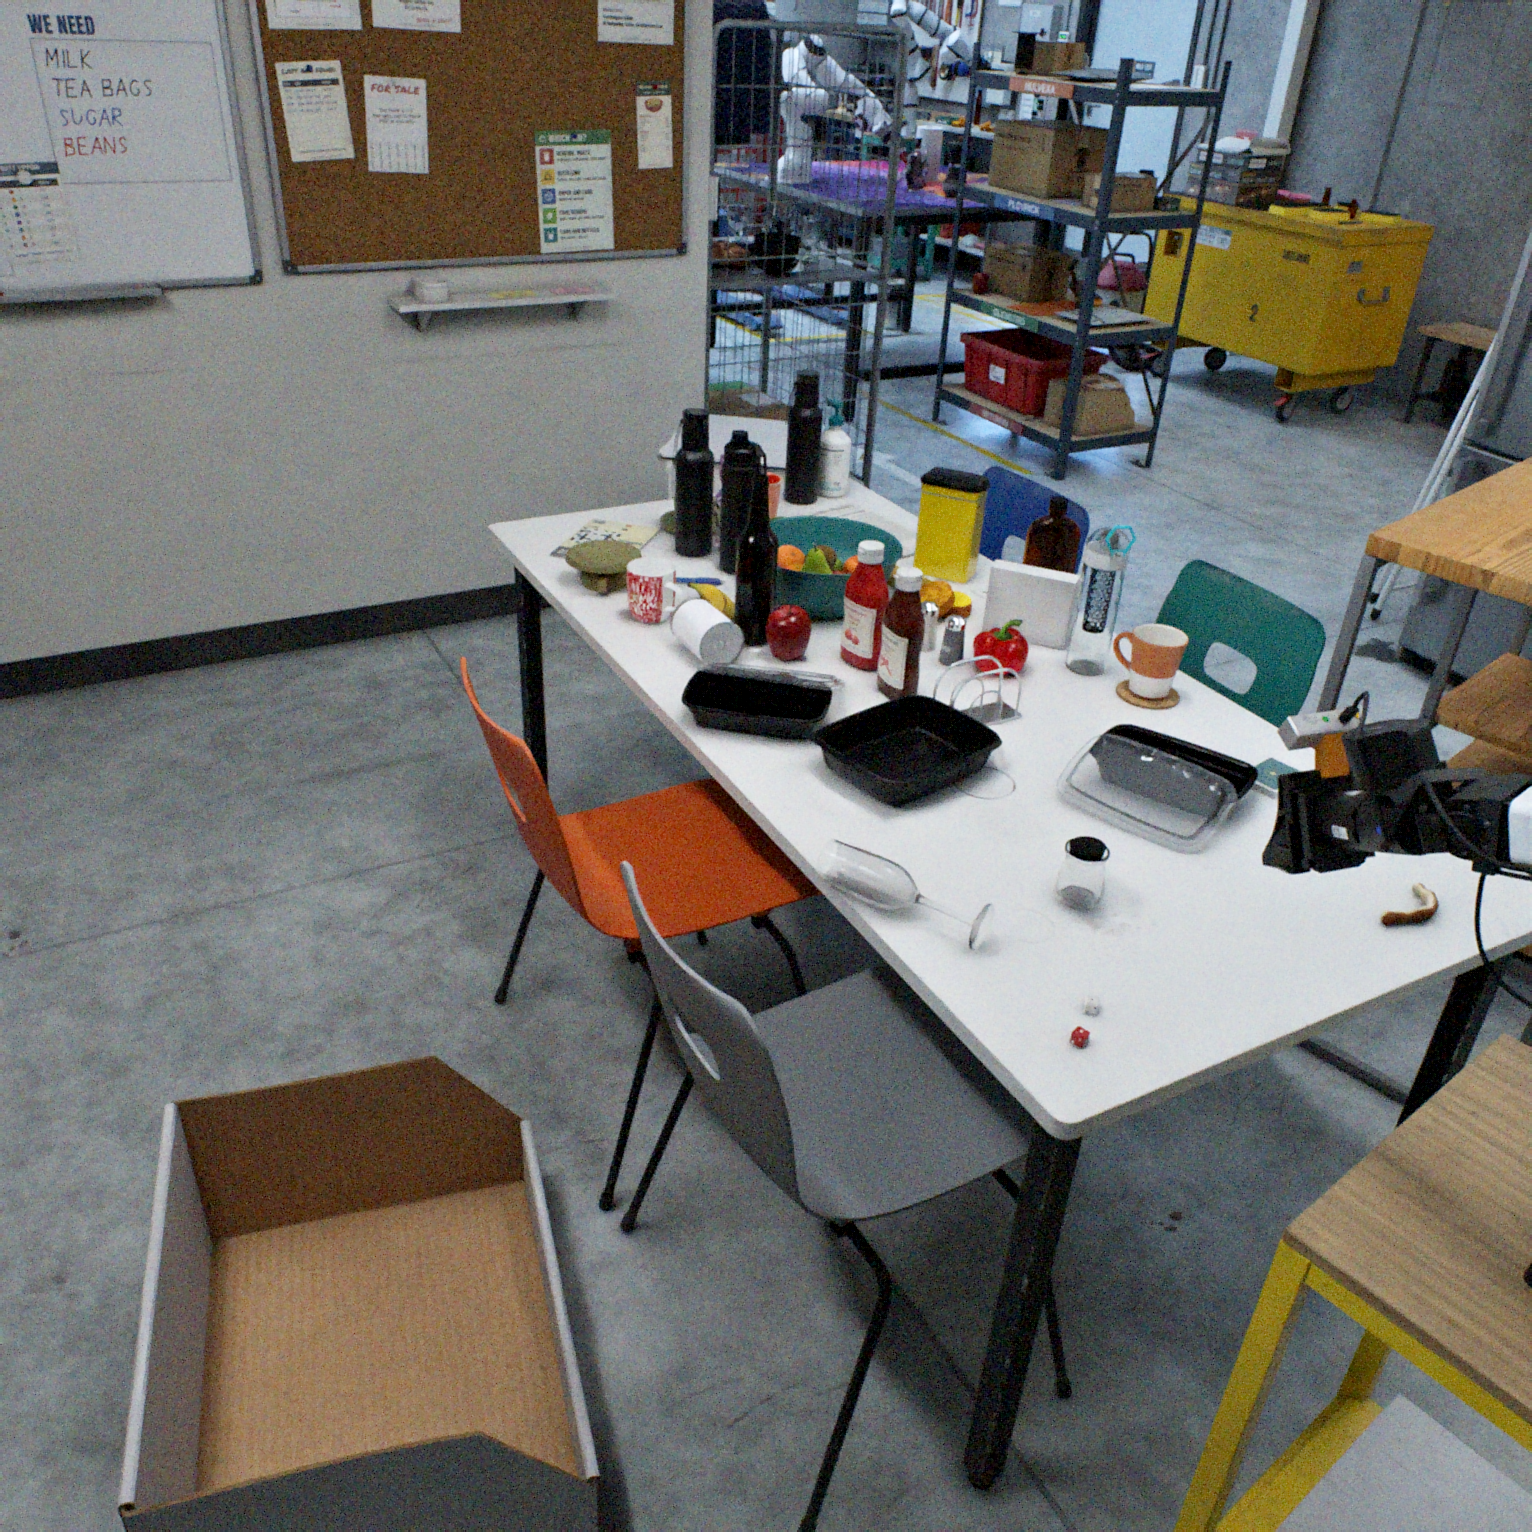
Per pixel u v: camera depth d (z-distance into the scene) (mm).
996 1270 2040
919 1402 1843
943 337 5829
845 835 1736
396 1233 2041
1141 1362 1913
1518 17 5805
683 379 3928
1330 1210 1212
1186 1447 1804
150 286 3133
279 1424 1768
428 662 3720
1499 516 2198
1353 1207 1216
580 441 3864
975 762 1857
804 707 2027
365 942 2650
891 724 1967
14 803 3019
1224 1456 1344
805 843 1716
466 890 2813
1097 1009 1446
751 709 2020
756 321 7275
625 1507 1699
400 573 3790
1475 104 6050
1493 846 1116
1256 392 6737
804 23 3726
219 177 3098
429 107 3240
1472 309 6266
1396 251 5929
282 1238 2024
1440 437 6176
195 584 3528
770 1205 2128
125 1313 1906
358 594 3760
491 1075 2348
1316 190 6865
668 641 2216
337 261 3305
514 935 2690
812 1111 1722
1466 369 6355
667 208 3645
